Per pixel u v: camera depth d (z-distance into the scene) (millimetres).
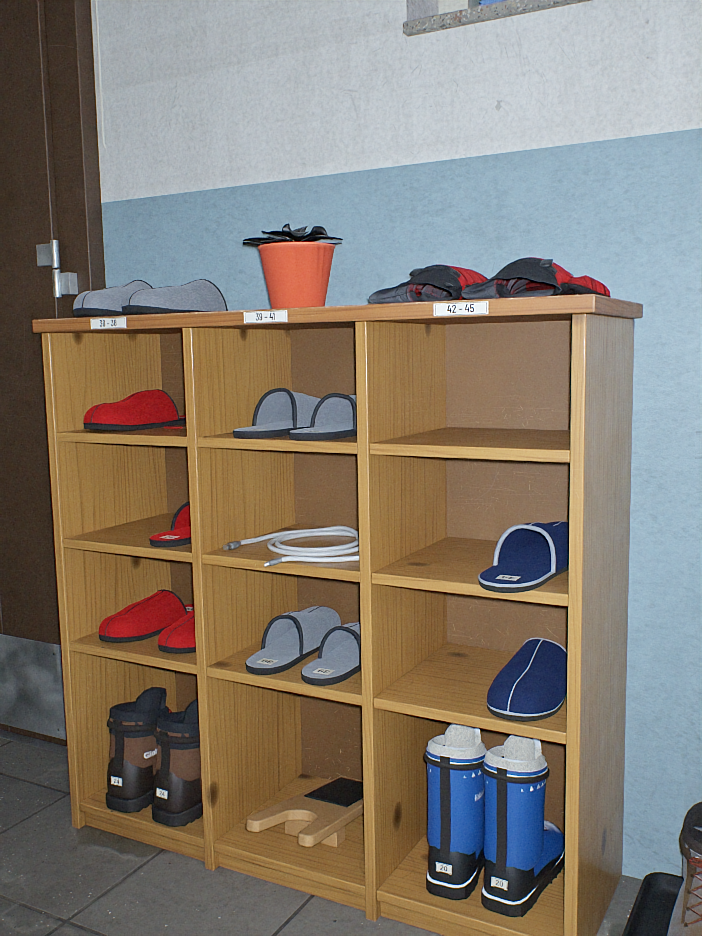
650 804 1437
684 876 1293
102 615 1672
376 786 1342
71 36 1740
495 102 1415
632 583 1407
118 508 1696
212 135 1669
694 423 1335
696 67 1275
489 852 1301
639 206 1333
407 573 1285
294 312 1287
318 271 1381
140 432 1515
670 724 1406
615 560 1313
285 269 1370
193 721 1632
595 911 1305
